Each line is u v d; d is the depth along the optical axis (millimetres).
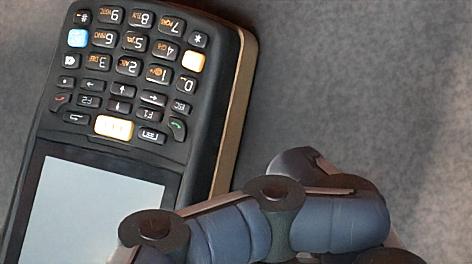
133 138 424
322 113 423
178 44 424
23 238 439
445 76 405
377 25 419
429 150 404
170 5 426
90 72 436
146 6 429
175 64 421
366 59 419
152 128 421
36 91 479
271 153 429
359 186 288
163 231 257
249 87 432
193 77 419
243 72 427
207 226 260
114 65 432
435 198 400
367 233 268
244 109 431
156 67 423
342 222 268
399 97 411
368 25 420
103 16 436
